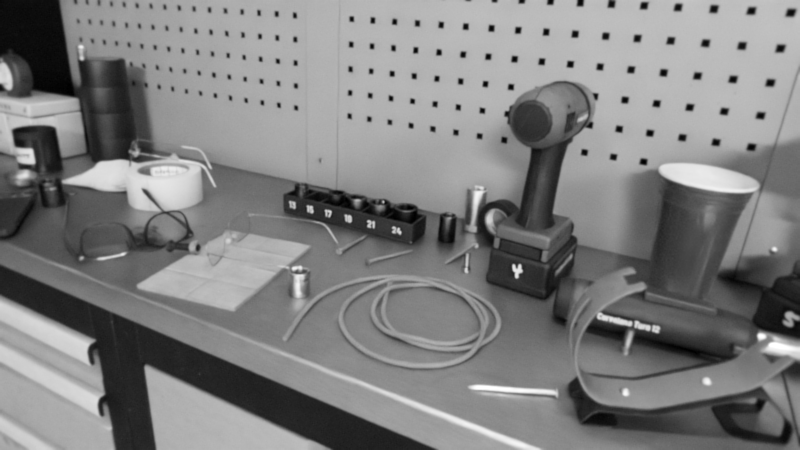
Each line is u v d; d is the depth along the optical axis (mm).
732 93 645
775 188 652
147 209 824
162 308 576
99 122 1010
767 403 475
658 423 444
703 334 521
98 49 1141
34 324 712
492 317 587
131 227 764
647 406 435
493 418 440
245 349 532
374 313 574
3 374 832
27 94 1038
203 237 745
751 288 685
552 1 732
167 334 587
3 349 785
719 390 427
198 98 1050
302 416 529
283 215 837
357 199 794
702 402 423
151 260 672
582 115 583
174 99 1081
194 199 857
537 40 729
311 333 541
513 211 748
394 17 813
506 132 787
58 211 805
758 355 433
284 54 926
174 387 619
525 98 552
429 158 858
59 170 983
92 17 1120
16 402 842
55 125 1031
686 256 600
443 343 528
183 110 1079
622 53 686
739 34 624
